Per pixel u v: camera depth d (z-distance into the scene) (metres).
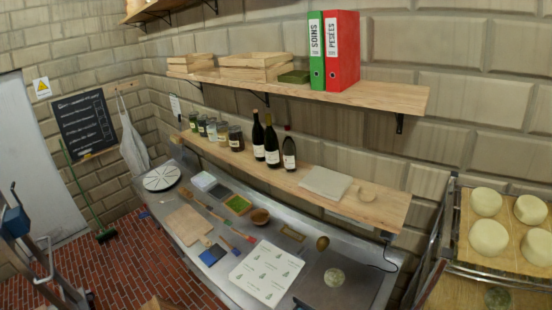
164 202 1.477
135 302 1.262
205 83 1.562
